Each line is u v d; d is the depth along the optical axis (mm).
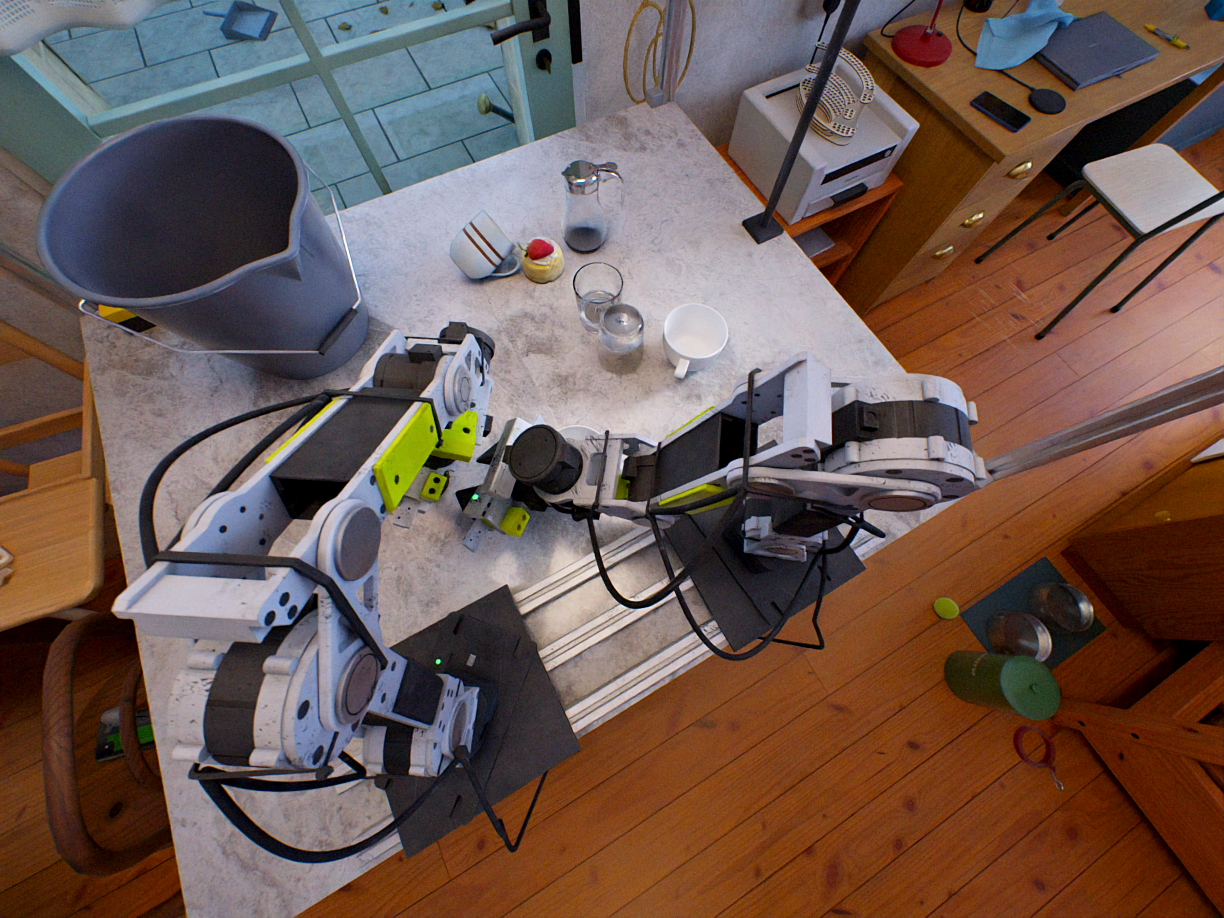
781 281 860
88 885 1225
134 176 608
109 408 750
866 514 708
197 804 568
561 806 1301
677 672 628
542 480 428
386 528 689
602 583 667
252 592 204
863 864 1267
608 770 1333
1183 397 471
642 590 637
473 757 551
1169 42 1360
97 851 587
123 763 941
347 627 260
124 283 603
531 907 1223
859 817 1304
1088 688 1428
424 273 853
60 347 1042
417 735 404
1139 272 1999
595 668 628
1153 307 1935
